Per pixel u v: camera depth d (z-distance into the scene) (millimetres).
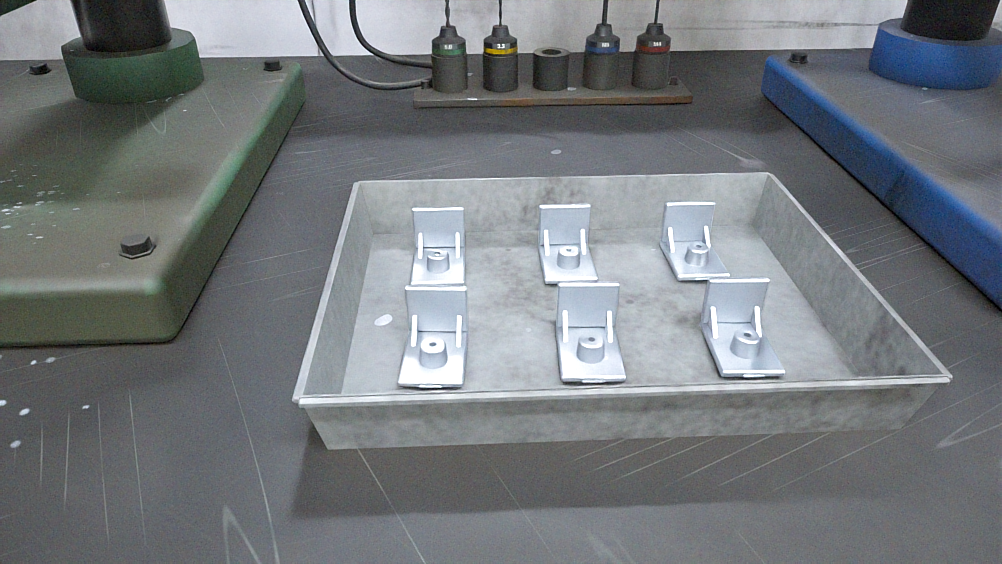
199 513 278
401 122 638
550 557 262
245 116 535
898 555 262
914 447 307
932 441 310
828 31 853
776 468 298
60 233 384
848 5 838
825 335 372
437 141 600
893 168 480
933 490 288
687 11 832
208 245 412
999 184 435
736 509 280
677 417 303
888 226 474
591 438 310
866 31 855
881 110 545
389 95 700
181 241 381
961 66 576
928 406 329
